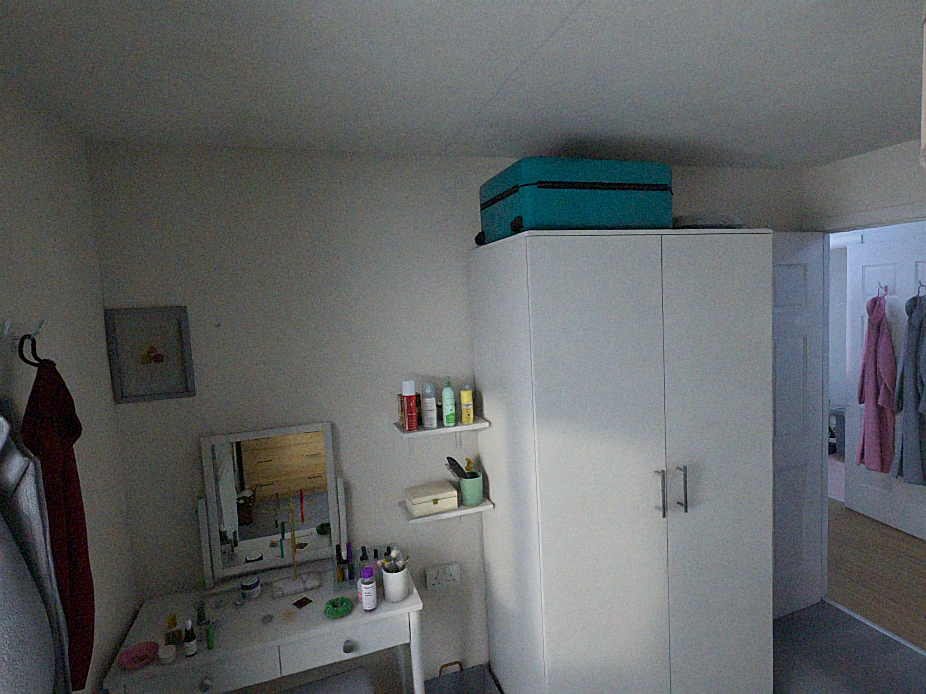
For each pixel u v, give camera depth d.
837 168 2.489
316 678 2.001
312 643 1.562
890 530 3.487
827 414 2.726
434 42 1.144
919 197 2.177
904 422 3.241
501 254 1.747
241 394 1.846
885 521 3.570
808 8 1.086
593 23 1.100
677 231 1.723
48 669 0.874
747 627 1.948
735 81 1.454
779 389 2.534
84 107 1.392
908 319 3.188
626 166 1.712
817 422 2.646
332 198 1.905
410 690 2.133
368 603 1.618
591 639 1.715
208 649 1.486
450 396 1.915
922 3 1.091
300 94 1.383
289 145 1.808
